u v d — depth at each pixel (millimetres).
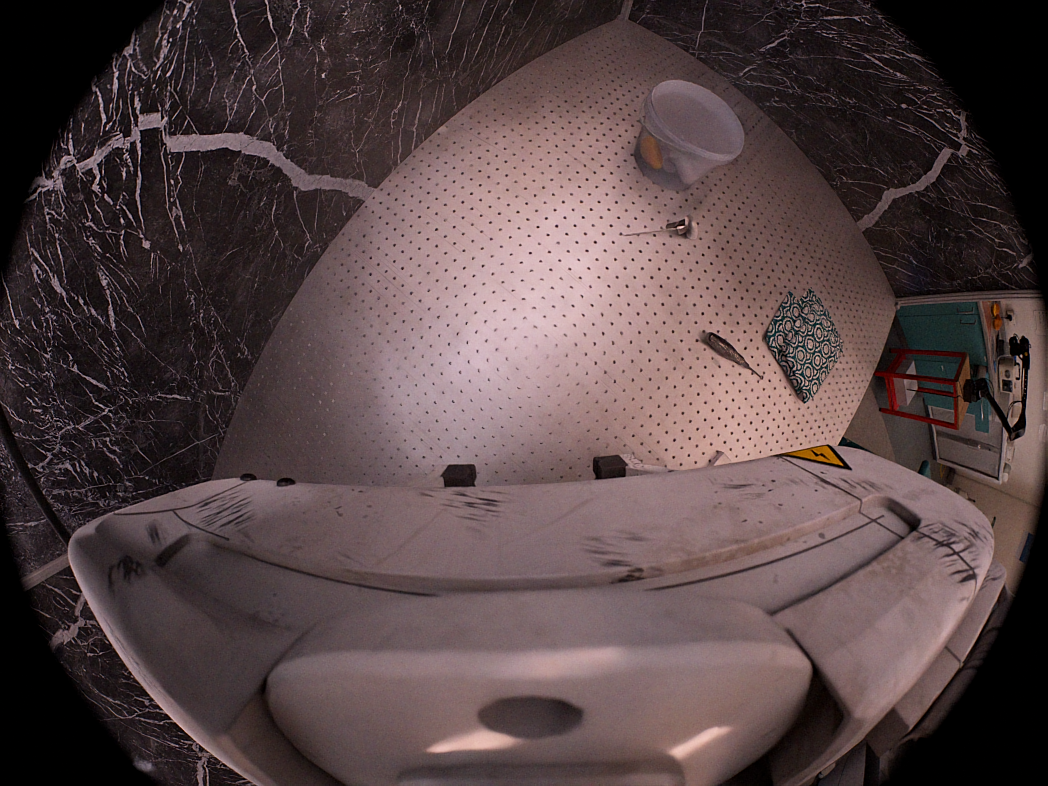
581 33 508
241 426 663
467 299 614
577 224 591
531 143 571
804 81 316
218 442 649
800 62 272
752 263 583
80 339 145
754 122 527
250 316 526
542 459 657
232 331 499
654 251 591
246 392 655
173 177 182
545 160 575
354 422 649
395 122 461
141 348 284
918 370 1144
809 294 579
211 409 559
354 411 646
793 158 534
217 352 488
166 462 460
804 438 623
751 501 52
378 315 626
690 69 514
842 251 559
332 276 615
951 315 646
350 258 610
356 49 250
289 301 618
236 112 196
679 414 627
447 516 60
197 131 165
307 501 65
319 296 621
